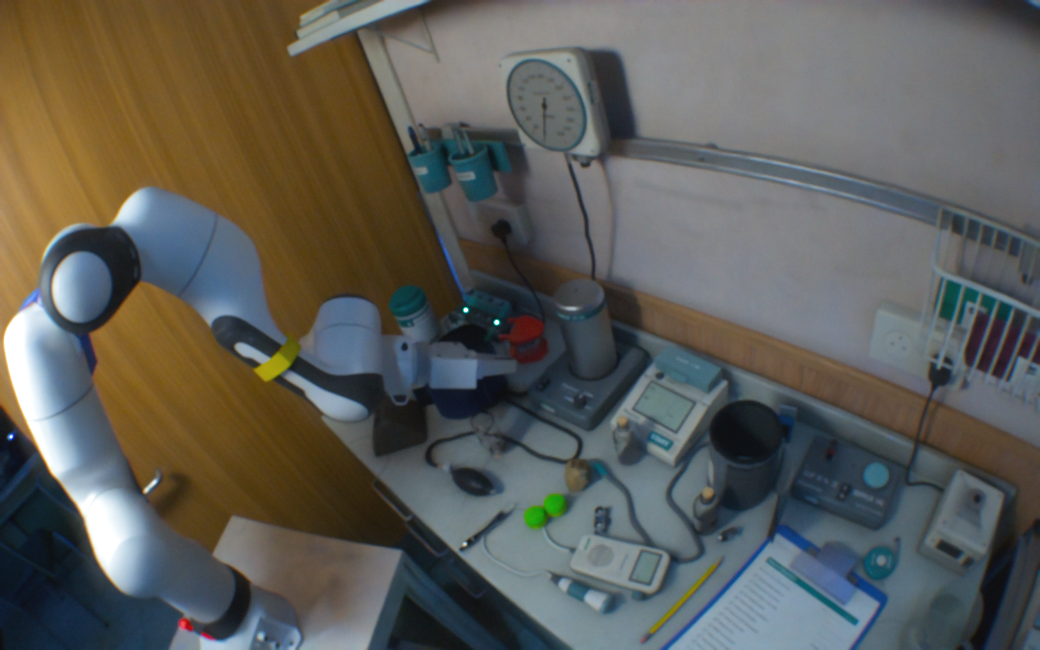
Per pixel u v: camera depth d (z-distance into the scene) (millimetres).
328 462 1278
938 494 545
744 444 735
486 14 748
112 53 652
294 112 982
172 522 974
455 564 1442
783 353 729
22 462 1709
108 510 459
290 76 947
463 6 768
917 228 448
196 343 956
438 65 923
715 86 560
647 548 671
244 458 1095
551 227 1006
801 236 599
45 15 501
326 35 695
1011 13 184
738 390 835
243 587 641
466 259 1332
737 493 657
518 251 1147
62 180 660
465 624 967
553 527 774
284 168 1006
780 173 535
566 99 643
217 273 521
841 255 563
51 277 345
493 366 838
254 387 1081
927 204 395
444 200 1236
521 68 661
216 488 1051
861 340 605
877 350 557
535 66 640
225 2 781
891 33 337
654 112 659
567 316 858
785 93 492
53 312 354
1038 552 336
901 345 518
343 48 1011
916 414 567
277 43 899
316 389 626
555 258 1062
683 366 830
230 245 533
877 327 540
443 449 969
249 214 977
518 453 911
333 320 688
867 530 570
